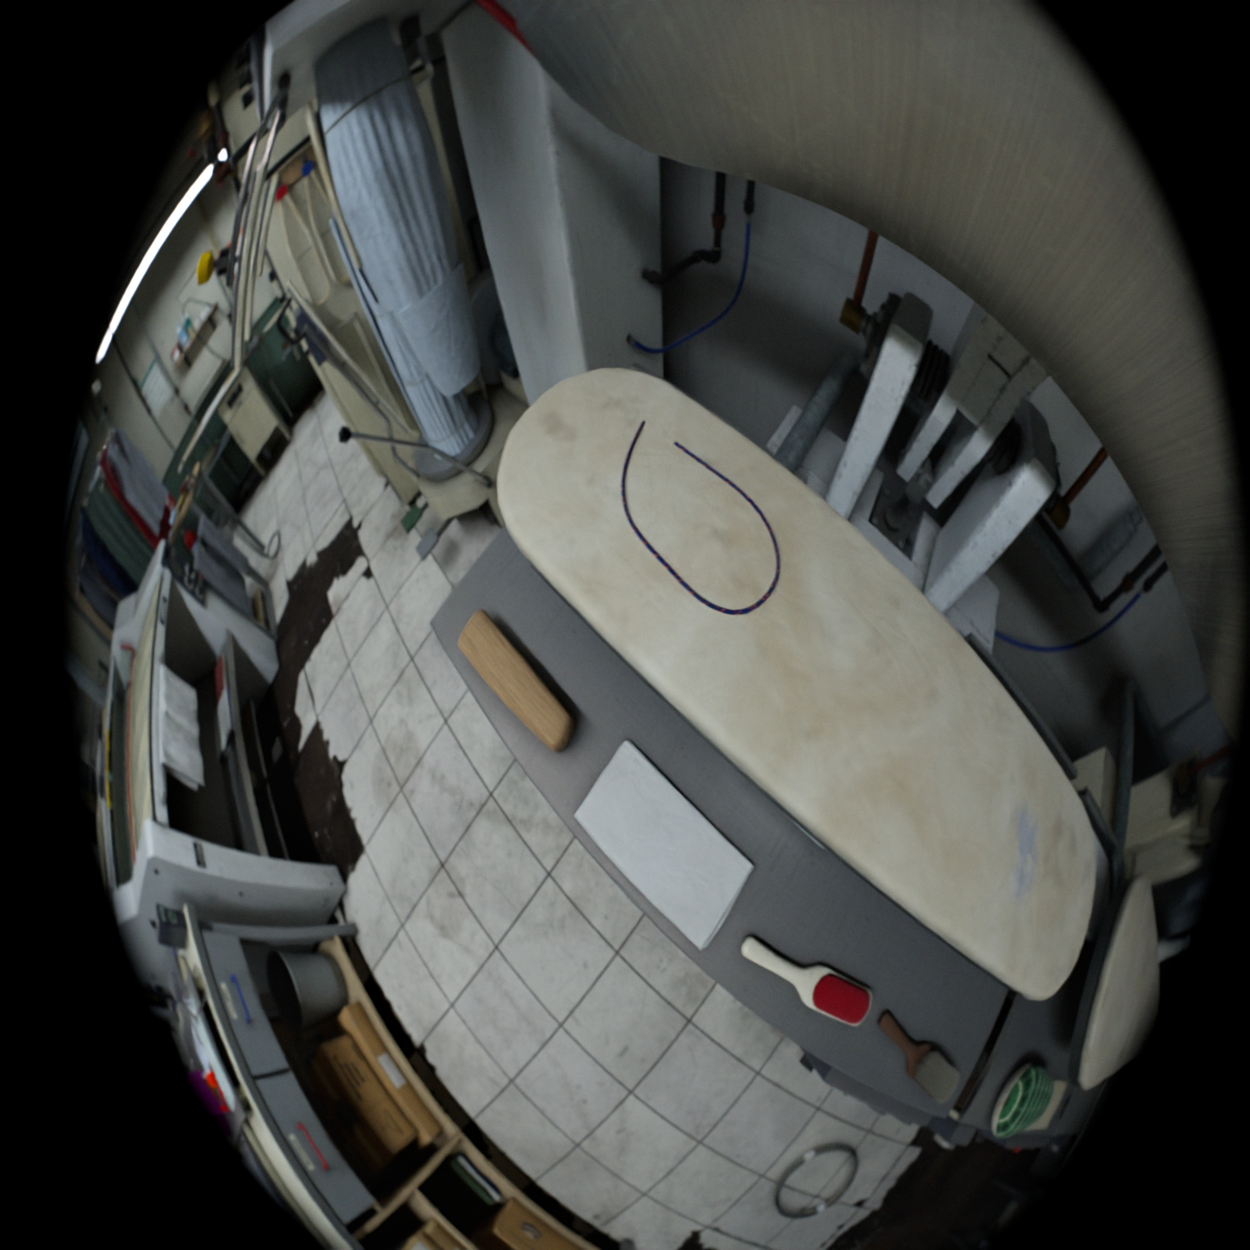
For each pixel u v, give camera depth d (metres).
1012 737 0.298
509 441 0.480
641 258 0.765
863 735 0.320
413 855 1.119
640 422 0.477
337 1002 0.654
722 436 0.466
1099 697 0.572
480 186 0.591
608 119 0.293
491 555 0.645
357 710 1.332
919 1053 0.286
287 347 1.872
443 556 1.617
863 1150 0.580
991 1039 0.636
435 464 1.315
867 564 0.390
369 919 0.991
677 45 0.166
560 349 0.832
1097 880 0.276
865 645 0.353
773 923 0.418
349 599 1.551
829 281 0.759
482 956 0.996
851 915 0.409
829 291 0.777
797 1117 0.719
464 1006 0.909
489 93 0.388
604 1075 0.840
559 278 0.663
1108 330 0.080
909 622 0.361
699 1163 0.668
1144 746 0.378
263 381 1.892
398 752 1.270
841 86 0.133
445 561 1.605
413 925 1.011
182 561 0.680
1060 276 0.100
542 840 1.168
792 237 0.748
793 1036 0.349
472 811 1.198
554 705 0.499
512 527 0.426
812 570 0.387
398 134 0.261
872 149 0.166
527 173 0.504
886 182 0.184
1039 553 0.596
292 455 2.140
